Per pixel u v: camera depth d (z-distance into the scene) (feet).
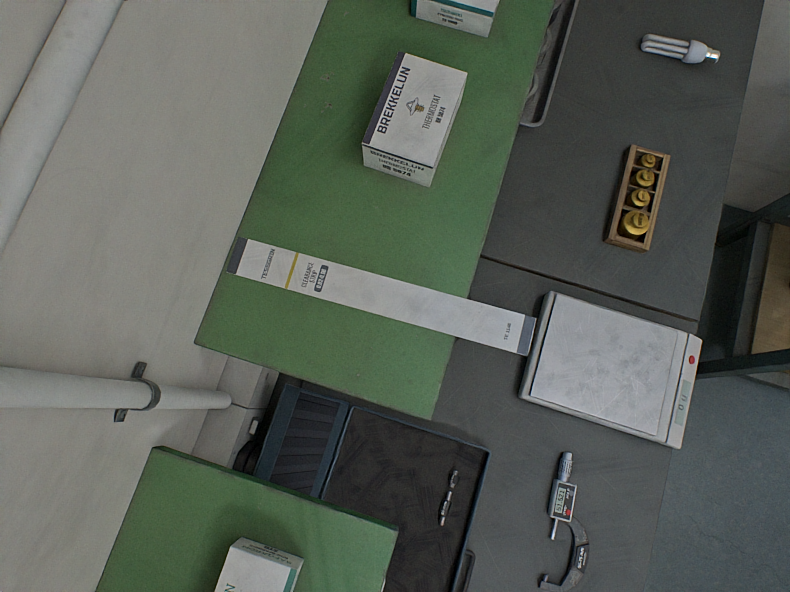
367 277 1.852
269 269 1.858
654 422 2.884
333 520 1.697
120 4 0.883
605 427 3.028
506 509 2.940
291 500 1.709
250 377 2.204
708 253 3.234
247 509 1.703
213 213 1.662
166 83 1.211
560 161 3.354
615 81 3.467
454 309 1.830
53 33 0.826
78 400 1.113
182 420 1.940
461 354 3.111
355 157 1.947
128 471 1.632
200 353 1.912
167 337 1.613
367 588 1.657
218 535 1.688
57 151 0.953
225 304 1.837
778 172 5.553
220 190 1.661
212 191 1.608
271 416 3.040
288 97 1.989
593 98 3.442
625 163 3.288
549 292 3.061
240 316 1.829
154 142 1.236
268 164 1.941
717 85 3.461
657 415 2.892
